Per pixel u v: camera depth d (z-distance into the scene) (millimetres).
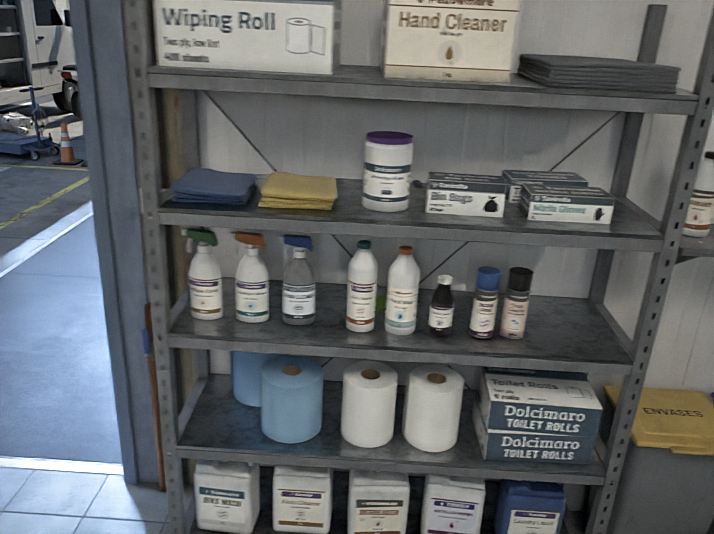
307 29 1466
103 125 1944
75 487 2423
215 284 1778
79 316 3744
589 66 1455
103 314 3782
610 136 1890
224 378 2231
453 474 1873
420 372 1926
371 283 1735
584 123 1879
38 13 9383
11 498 2355
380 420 1878
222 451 1880
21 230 5093
